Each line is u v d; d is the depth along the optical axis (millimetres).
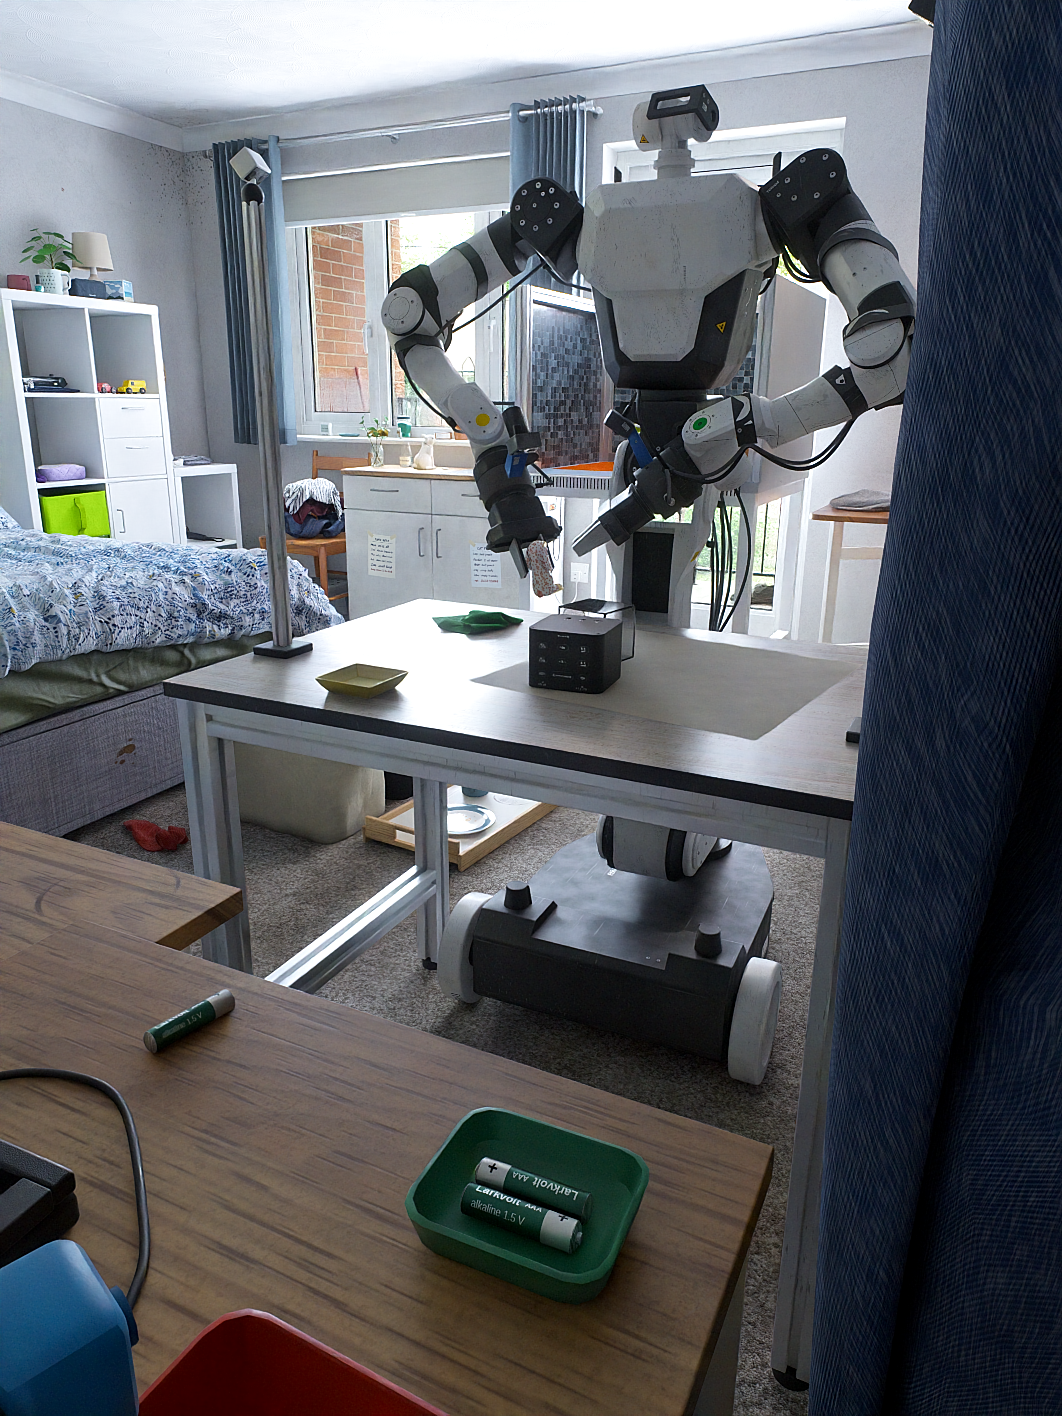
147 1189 359
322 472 4959
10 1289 123
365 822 2458
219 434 5188
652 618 1653
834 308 3717
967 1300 223
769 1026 1670
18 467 3865
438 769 1101
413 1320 309
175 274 4881
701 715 1128
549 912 1758
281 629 1369
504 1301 316
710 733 1068
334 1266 328
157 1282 322
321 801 2425
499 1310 313
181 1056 432
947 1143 217
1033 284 162
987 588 181
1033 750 200
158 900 687
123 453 4258
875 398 1338
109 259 4269
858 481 3842
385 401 4884
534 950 1674
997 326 167
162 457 4455
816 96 3559
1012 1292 216
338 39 3528
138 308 4220
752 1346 1164
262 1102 404
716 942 1595
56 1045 439
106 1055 432
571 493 3317
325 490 4597
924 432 184
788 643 1473
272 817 2521
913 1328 237
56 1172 337
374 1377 249
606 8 3226
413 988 1867
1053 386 164
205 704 1236
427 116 4217
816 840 927
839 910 941
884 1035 216
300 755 2411
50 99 4138
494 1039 1720
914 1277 235
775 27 3374
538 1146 369
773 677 1288
